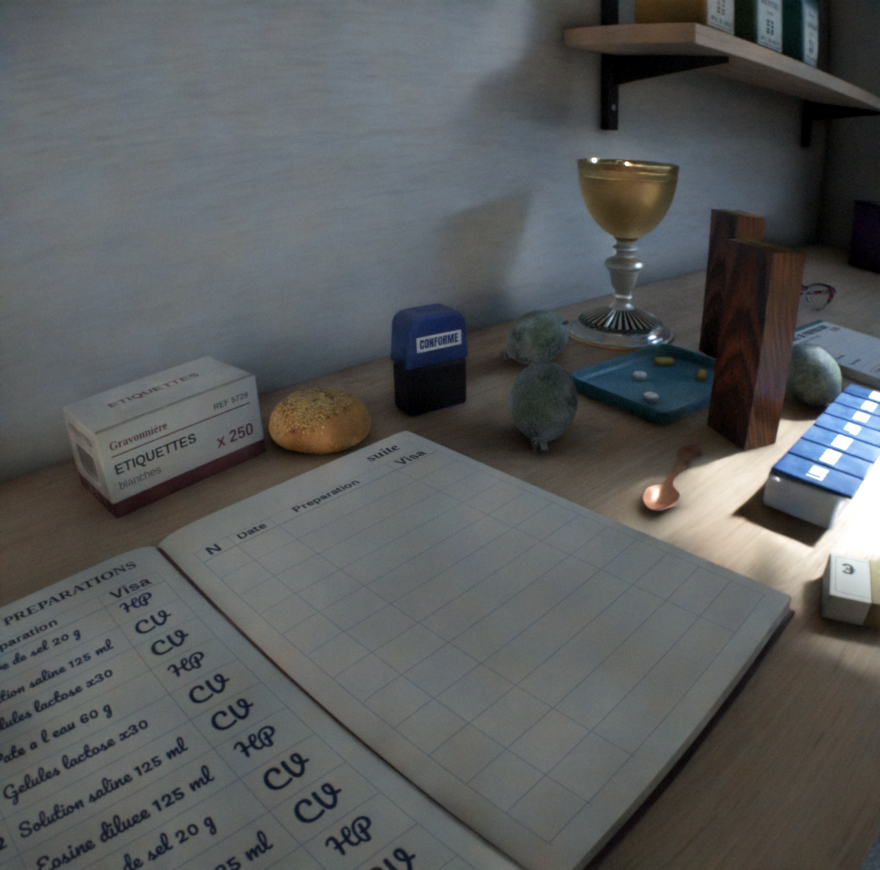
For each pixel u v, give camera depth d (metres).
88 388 0.493
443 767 0.235
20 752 0.224
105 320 0.486
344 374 0.639
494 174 0.702
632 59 0.724
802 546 0.374
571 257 0.831
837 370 0.530
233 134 0.502
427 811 0.219
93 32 0.395
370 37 0.548
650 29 0.597
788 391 0.589
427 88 0.608
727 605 0.309
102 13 0.393
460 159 0.665
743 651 0.280
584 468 0.468
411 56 0.583
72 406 0.430
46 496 0.441
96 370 0.493
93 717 0.247
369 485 0.421
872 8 1.088
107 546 0.387
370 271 0.641
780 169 1.170
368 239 0.627
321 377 0.633
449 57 0.611
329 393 0.505
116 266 0.477
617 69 0.745
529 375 0.489
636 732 0.244
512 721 0.253
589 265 0.860
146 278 0.498
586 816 0.211
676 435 0.511
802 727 0.254
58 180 0.422
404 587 0.331
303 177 0.559
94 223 0.453
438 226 0.677
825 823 0.208
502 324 0.772
